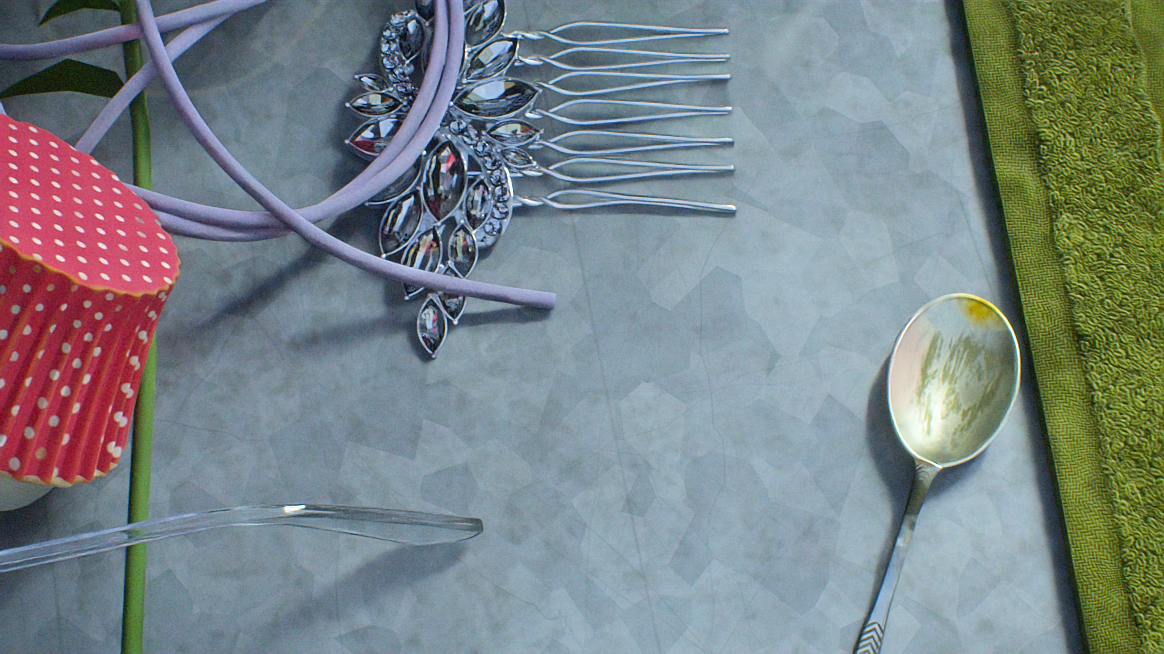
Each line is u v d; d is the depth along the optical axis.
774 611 0.414
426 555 0.417
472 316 0.437
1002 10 0.465
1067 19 0.465
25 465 0.371
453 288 0.432
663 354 0.435
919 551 0.419
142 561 0.397
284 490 0.421
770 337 0.437
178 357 0.432
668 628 0.412
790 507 0.423
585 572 0.416
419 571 0.415
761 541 0.420
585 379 0.432
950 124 0.458
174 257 0.394
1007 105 0.455
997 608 0.415
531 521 0.420
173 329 0.434
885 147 0.456
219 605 0.411
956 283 0.443
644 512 0.421
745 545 0.419
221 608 0.411
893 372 0.428
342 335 0.435
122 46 0.461
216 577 0.414
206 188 0.448
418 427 0.427
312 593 0.413
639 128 0.456
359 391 0.430
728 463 0.426
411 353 0.434
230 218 0.420
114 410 0.388
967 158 0.455
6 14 0.464
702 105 0.456
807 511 0.422
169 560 0.415
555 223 0.446
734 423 0.429
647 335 0.437
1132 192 0.448
